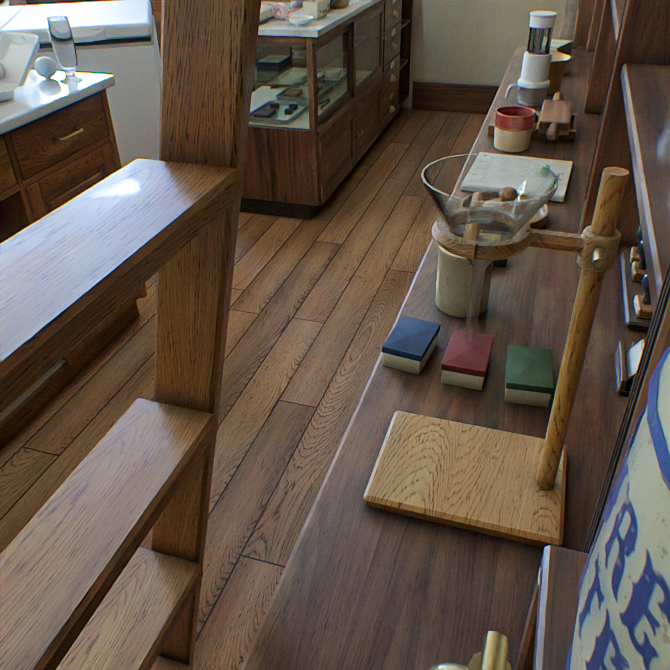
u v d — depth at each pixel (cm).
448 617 56.5
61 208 42.8
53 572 49.1
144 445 60.0
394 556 61.7
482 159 144.2
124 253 37.4
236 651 148.8
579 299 54.1
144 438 60.8
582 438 74.1
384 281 284.7
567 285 101.9
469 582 59.2
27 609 46.6
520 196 126.8
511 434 72.6
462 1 449.6
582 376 83.3
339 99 339.0
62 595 47.4
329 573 60.3
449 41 465.6
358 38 395.2
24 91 198.5
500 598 57.9
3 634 45.1
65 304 32.9
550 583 39.6
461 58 469.2
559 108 162.3
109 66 282.3
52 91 197.8
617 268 105.9
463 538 63.2
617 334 90.7
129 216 41.5
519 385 77.5
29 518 181.4
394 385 82.6
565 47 224.8
